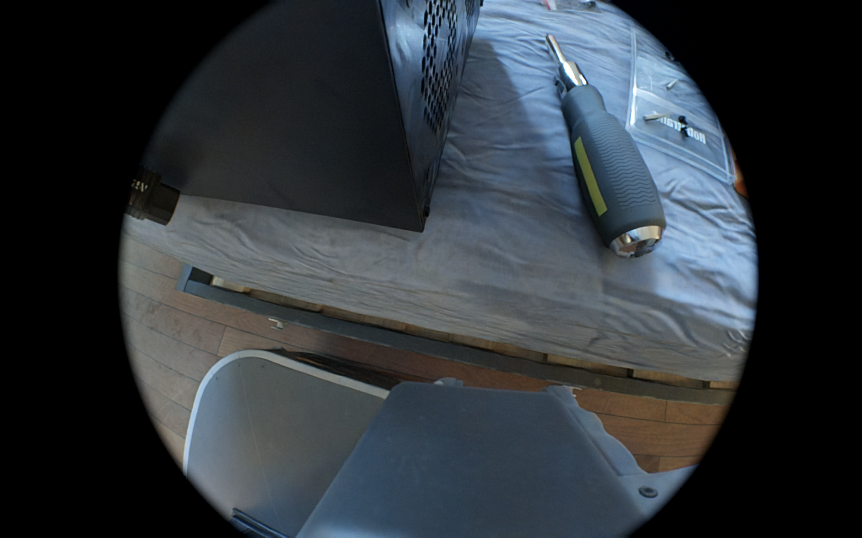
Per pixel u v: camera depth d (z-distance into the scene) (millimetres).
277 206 167
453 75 160
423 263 179
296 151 109
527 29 239
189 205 196
